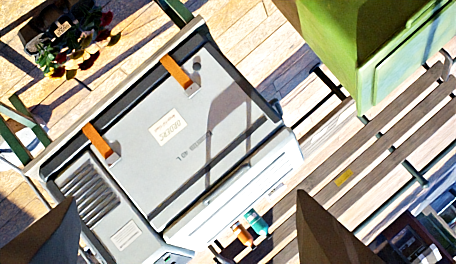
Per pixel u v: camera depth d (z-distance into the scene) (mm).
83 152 1968
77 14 2215
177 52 1969
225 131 1897
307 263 152
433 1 1803
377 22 1884
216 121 1907
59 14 2156
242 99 1907
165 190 1892
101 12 2177
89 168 1943
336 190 4272
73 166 1953
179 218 1872
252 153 1878
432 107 4275
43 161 1970
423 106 4278
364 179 4269
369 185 4265
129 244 1878
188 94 1931
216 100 1920
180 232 1860
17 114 2254
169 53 1985
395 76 2111
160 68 1968
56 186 1947
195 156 1897
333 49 2029
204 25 1998
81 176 1943
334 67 2201
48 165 1967
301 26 2216
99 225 1904
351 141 4285
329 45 2040
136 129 1943
